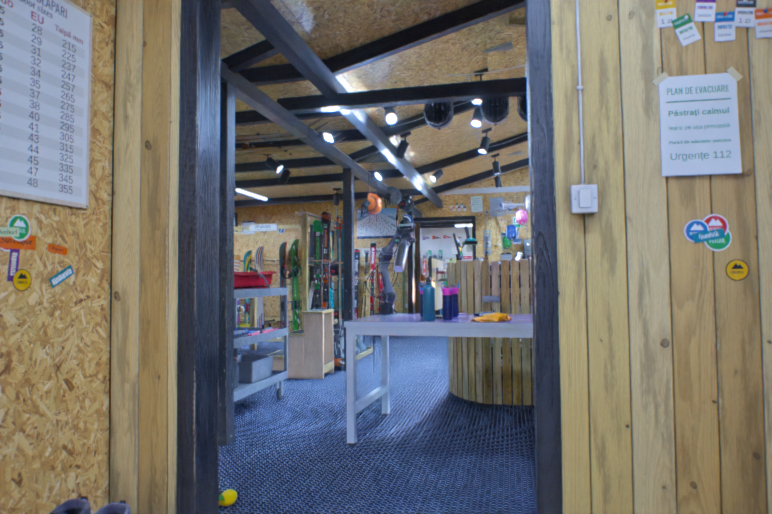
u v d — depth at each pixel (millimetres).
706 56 1606
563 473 1640
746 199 1566
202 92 1994
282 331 4418
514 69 5302
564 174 1678
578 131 1675
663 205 1613
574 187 1634
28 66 1657
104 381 1965
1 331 1566
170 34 2004
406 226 3565
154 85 2007
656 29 1639
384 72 4582
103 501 1944
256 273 4070
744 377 1546
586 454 1628
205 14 2023
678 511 1568
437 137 6860
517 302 3894
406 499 2420
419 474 2719
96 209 1945
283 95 4850
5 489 1564
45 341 1716
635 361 1611
